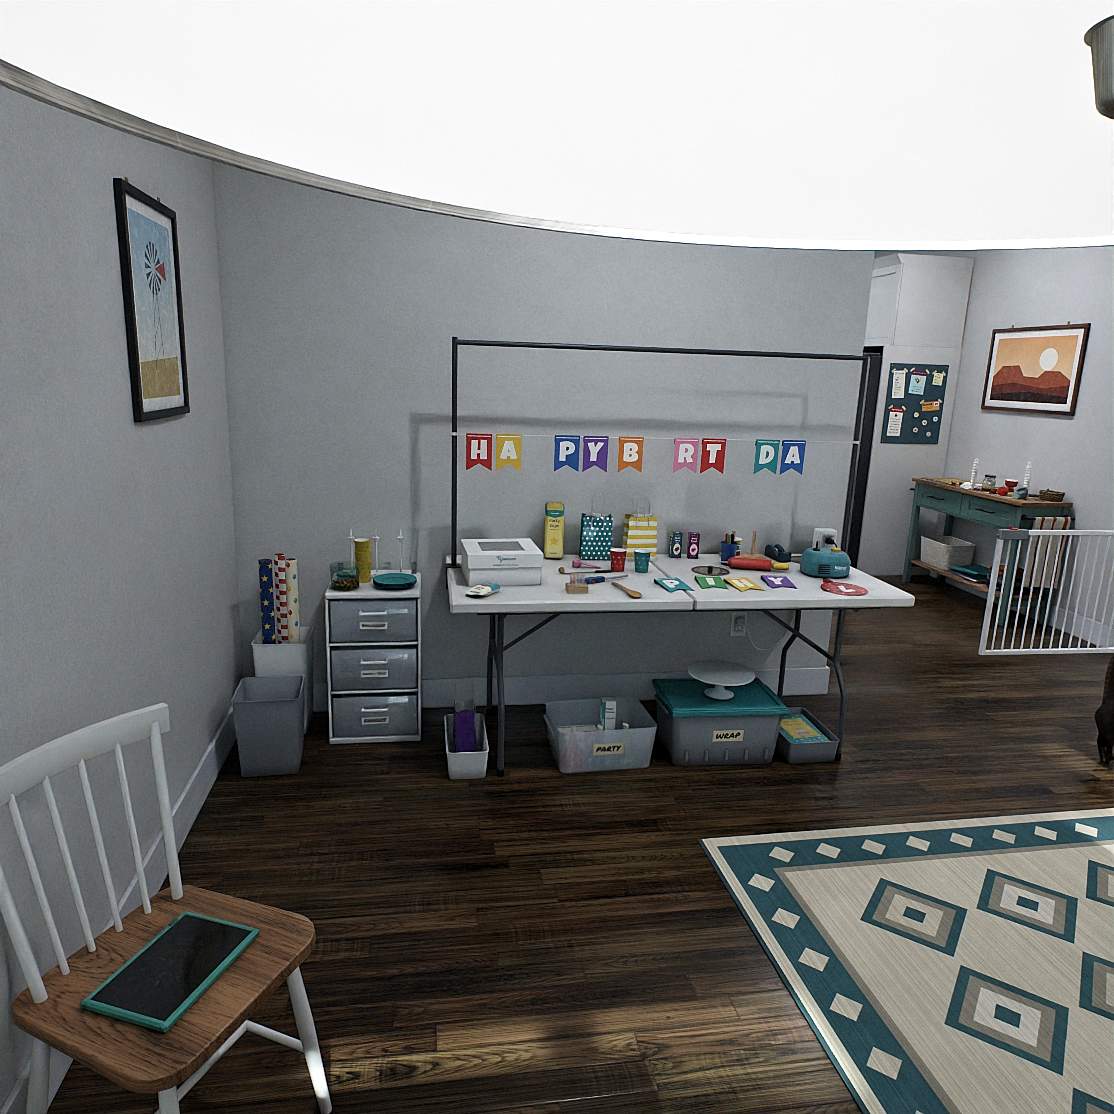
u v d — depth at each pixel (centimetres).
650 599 296.8
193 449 281.4
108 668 205.5
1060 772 330.6
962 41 15.0
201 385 291.7
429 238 327.1
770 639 394.5
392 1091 174.9
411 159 24.9
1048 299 536.5
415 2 14.2
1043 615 533.6
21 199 162.1
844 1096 177.4
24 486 162.9
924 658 462.2
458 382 342.2
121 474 214.8
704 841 272.2
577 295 341.7
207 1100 171.2
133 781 222.7
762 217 32.1
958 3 13.5
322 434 338.2
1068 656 474.2
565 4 14.1
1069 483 519.6
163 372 246.0
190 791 270.8
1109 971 217.8
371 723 334.3
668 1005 201.3
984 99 18.0
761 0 13.7
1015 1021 199.6
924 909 240.9
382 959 213.6
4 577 155.0
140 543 228.9
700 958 218.0
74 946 185.1
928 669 444.6
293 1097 172.6
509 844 267.3
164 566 249.8
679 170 25.2
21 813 161.2
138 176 228.4
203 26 15.5
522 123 20.9
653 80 17.5
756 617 390.5
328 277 324.5
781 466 347.4
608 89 18.2
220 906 164.4
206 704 296.7
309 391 333.4
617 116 20.1
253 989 143.0
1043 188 25.9
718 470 343.3
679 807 293.8
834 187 26.7
